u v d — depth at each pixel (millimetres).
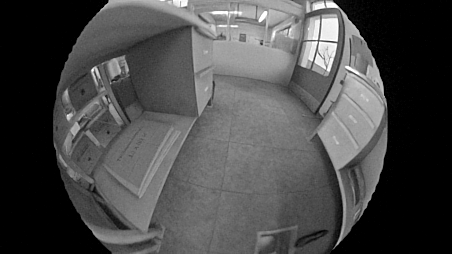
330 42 512
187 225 331
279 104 1379
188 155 680
